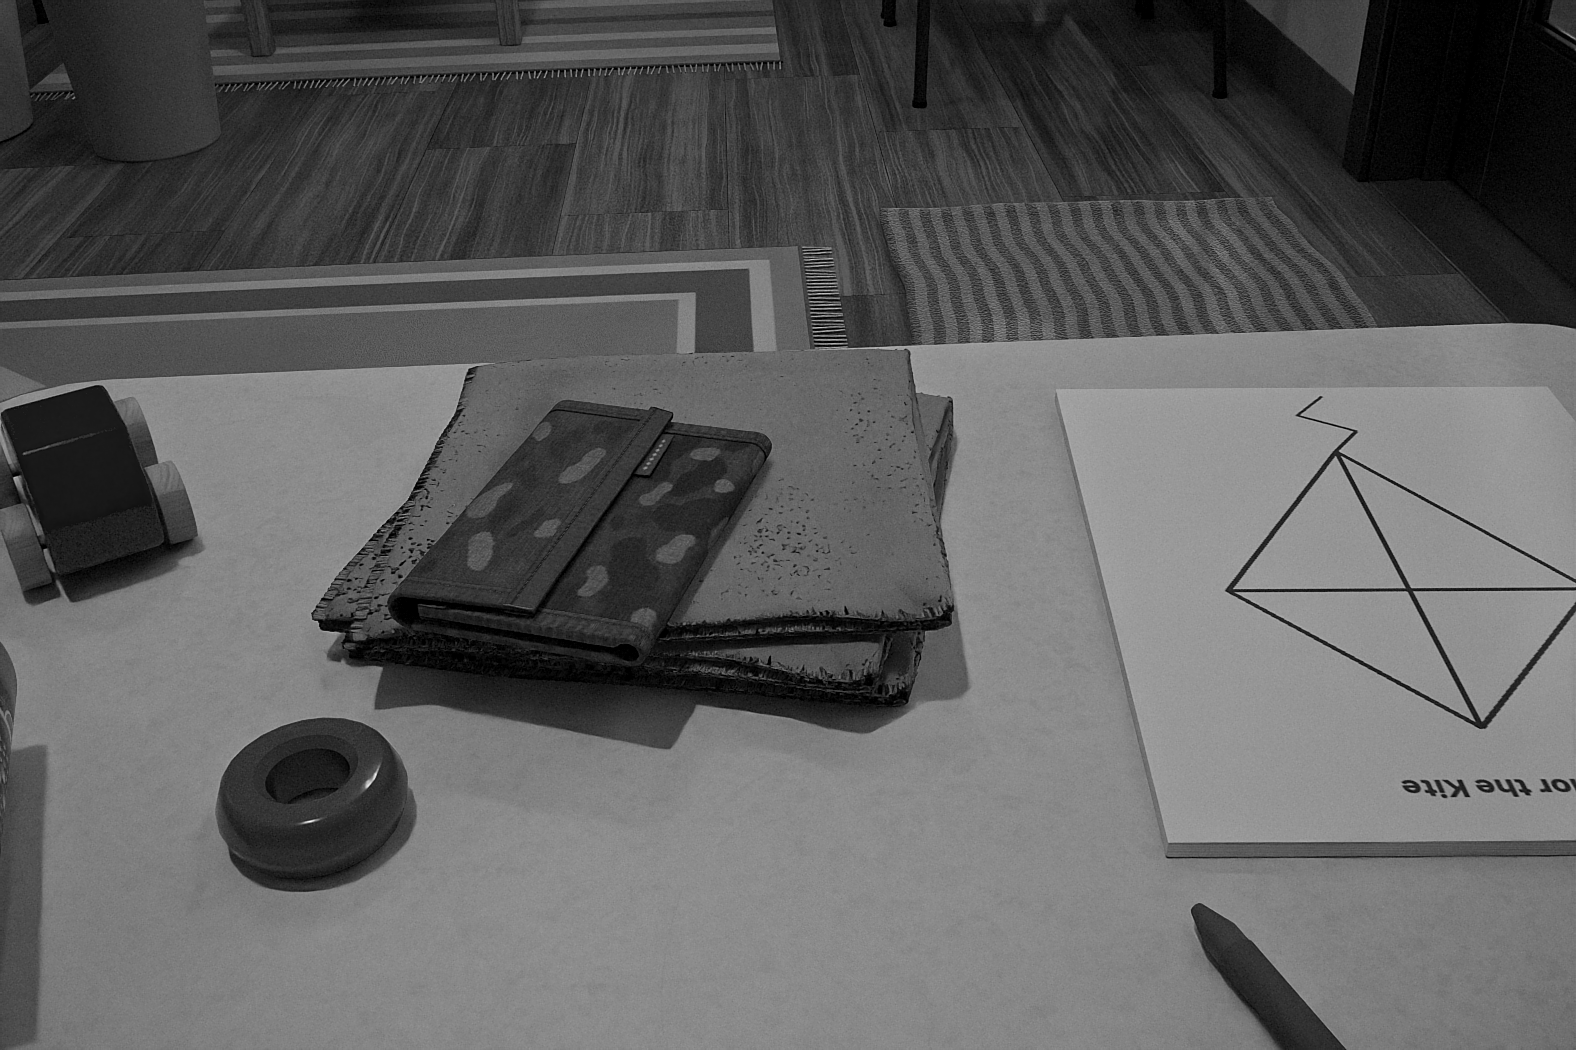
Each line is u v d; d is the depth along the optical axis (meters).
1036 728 0.502
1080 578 0.572
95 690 0.529
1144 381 0.701
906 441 0.591
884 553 0.529
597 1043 0.401
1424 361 0.711
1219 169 2.345
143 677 0.535
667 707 0.515
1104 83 2.714
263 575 0.586
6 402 0.711
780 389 0.633
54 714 0.519
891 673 0.512
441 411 0.692
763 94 2.702
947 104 2.633
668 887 0.447
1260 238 2.101
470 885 0.449
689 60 2.866
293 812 0.445
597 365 0.658
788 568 0.524
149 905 0.445
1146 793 0.475
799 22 3.091
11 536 0.562
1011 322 1.898
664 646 0.511
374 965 0.425
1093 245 2.094
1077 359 0.720
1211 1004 0.407
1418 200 2.214
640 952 0.427
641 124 2.582
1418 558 0.567
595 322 1.926
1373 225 2.149
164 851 0.463
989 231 2.142
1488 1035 0.395
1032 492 0.623
